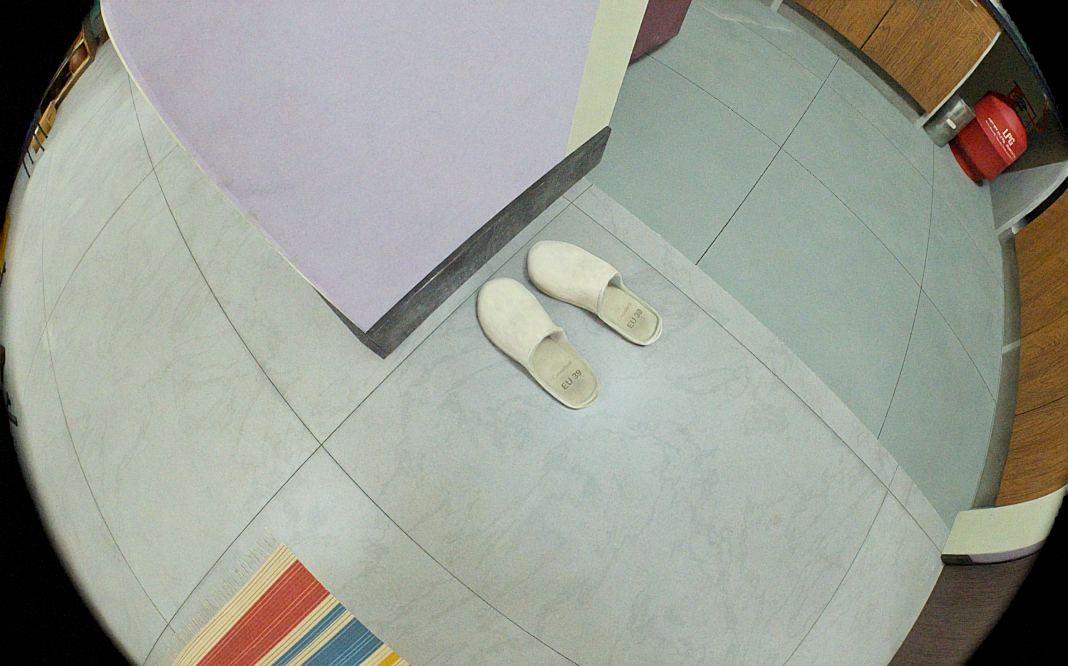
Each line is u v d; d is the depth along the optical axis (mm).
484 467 561
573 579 516
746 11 1138
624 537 544
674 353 651
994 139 822
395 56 243
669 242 723
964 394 697
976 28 517
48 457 372
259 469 512
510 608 491
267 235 264
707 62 952
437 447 563
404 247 449
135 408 498
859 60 1088
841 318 715
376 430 560
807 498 584
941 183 983
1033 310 643
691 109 864
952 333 754
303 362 580
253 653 387
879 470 611
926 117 1008
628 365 636
